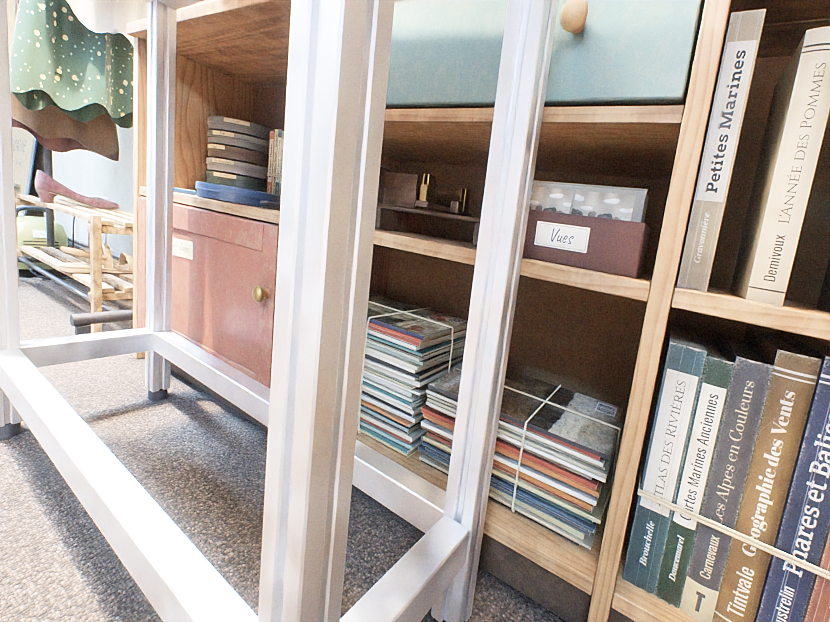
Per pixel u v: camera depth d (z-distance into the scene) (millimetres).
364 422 757
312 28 208
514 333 898
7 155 680
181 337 913
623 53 446
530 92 400
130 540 389
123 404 914
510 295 450
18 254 1593
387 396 718
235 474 747
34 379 635
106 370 1058
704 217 448
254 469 770
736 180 672
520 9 401
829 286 470
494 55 525
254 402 707
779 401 426
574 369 833
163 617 356
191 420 896
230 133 1108
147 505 427
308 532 235
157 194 877
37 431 559
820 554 414
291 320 229
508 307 452
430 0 570
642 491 497
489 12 525
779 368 425
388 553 627
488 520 585
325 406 229
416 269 1028
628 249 494
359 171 223
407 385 703
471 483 465
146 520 408
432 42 573
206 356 832
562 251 539
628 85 446
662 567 495
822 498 411
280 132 1112
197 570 363
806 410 417
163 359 947
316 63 214
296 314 231
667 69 426
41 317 1345
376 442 740
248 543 603
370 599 363
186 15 875
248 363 870
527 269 528
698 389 461
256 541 609
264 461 798
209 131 1134
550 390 739
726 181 435
